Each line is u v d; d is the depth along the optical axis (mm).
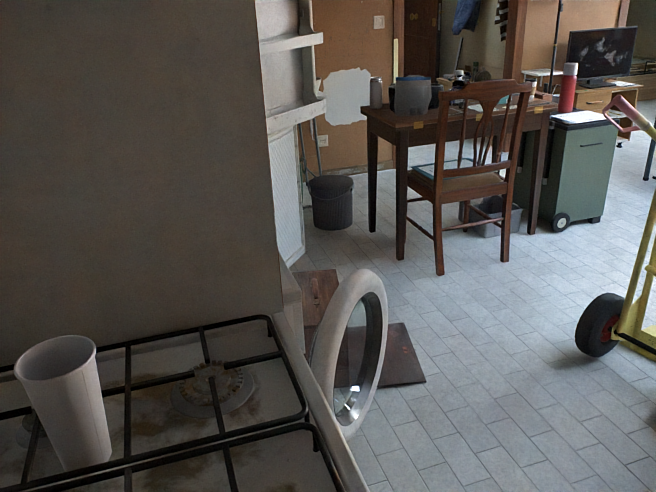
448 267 2886
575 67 3101
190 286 935
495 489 1629
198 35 782
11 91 740
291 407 780
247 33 800
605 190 3201
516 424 1860
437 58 5670
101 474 636
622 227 3220
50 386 611
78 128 783
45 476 687
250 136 863
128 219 857
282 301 1002
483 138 2554
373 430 1870
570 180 3093
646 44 6945
